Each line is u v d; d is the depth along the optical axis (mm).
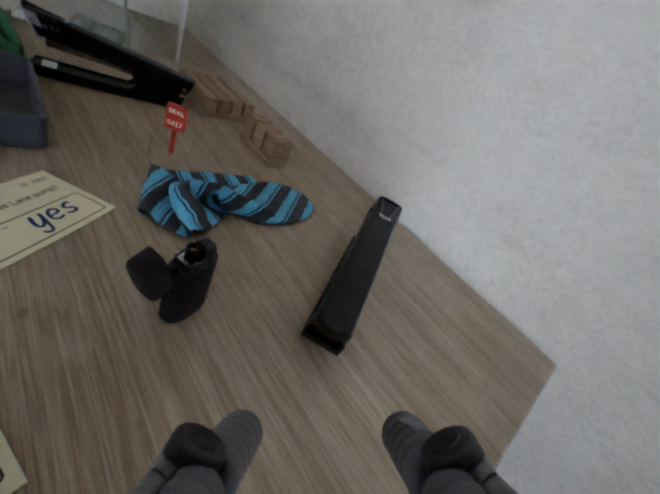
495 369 323
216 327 236
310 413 214
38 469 147
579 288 364
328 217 421
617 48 324
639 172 322
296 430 202
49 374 174
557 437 397
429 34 450
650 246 322
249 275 288
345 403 230
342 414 223
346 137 574
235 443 94
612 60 327
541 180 377
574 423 383
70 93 401
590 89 340
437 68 447
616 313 345
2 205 241
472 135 425
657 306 324
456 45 427
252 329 247
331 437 208
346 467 197
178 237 289
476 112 419
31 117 283
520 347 370
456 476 72
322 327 226
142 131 401
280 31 663
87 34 399
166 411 182
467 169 435
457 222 453
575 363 375
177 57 641
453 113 439
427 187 478
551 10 355
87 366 184
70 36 390
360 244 291
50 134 326
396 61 490
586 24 337
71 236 245
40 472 147
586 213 352
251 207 338
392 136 509
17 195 253
